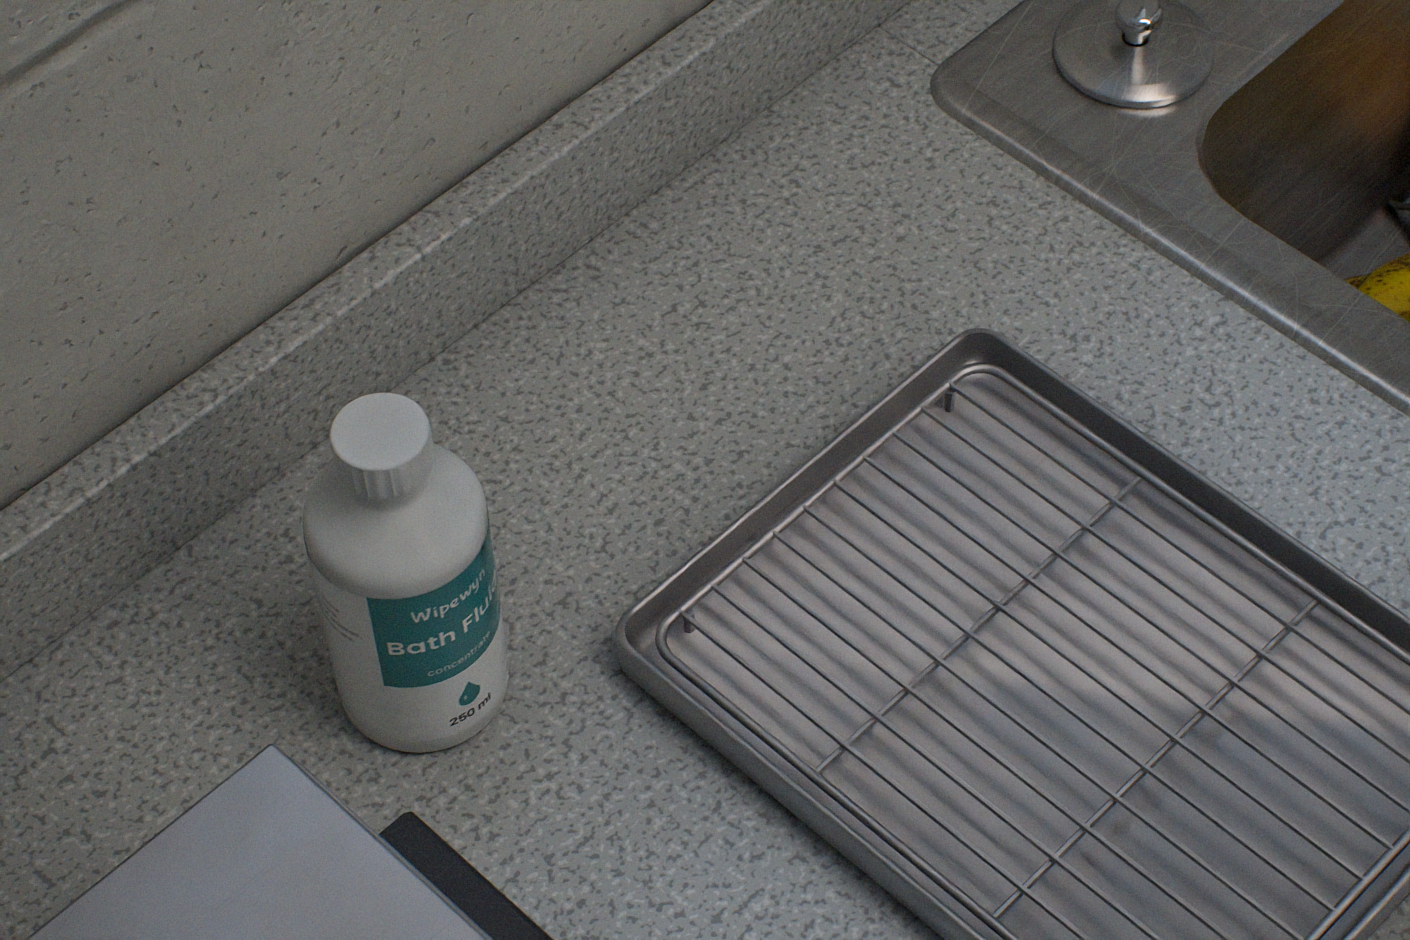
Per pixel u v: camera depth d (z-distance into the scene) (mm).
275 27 907
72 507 939
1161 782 914
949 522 981
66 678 967
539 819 929
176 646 974
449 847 775
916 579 982
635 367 1050
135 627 980
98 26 845
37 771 943
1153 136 1118
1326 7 1165
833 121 1129
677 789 935
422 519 862
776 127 1128
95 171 881
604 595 985
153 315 946
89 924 729
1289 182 1228
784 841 922
